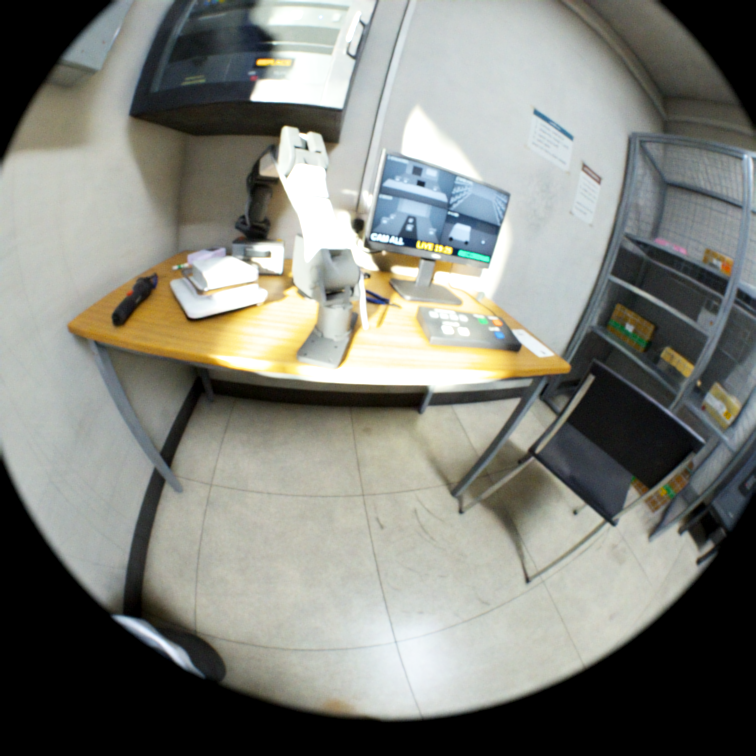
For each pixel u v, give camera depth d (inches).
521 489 34.70
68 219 7.97
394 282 31.54
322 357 14.92
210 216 28.66
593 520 25.57
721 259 18.50
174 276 20.94
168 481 20.09
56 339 7.89
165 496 19.98
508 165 33.68
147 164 16.83
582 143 33.16
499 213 29.35
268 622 10.46
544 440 22.67
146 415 21.29
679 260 29.36
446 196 26.69
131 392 18.79
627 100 28.18
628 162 36.23
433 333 19.90
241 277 17.89
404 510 30.26
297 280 24.15
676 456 9.22
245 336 15.50
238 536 20.17
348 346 17.43
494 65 25.28
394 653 9.21
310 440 39.15
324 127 20.96
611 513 14.03
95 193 10.47
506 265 41.76
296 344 16.21
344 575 19.40
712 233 25.50
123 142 11.61
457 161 32.34
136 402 19.54
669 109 26.31
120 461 13.86
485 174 33.86
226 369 15.05
